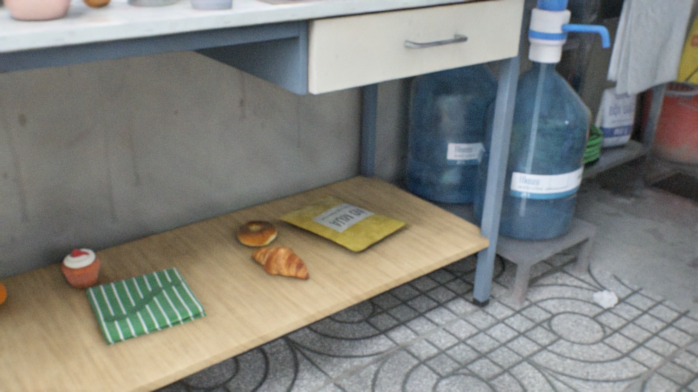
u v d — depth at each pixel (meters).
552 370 1.471
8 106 1.320
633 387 1.424
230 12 0.955
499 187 1.555
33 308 1.305
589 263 1.907
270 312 1.308
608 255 1.952
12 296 1.342
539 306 1.701
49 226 1.455
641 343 1.567
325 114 1.832
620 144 2.253
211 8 0.959
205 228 1.630
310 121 1.807
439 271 1.850
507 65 1.434
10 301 1.326
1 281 1.393
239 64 1.249
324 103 1.816
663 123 2.641
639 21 1.785
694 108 2.514
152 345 1.206
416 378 1.438
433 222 1.684
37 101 1.350
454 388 1.411
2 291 1.298
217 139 1.644
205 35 0.966
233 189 1.726
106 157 1.482
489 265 1.643
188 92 1.552
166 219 1.632
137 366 1.152
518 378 1.444
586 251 1.831
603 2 1.824
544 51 1.595
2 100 1.309
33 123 1.360
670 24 1.895
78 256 1.359
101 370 1.141
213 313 1.302
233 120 1.654
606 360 1.506
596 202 2.293
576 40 2.115
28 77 1.324
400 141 2.054
